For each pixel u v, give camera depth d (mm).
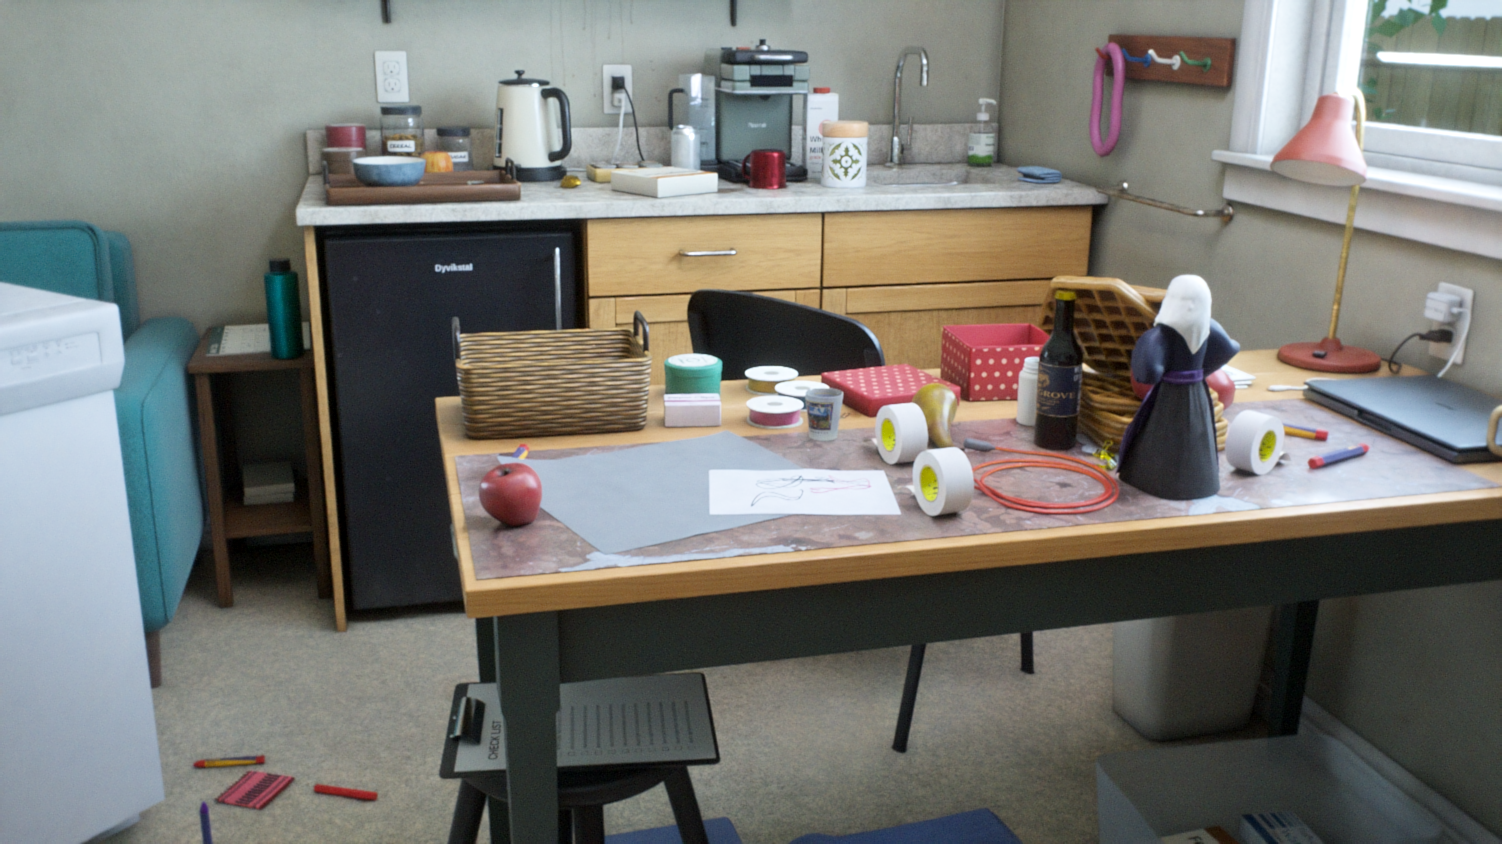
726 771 2403
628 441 1754
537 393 1743
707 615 1424
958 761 2444
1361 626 2338
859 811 2287
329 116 3173
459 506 1517
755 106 3182
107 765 2080
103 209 3104
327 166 2729
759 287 2929
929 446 1742
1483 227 2004
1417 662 2213
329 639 2892
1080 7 3135
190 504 2850
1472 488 1607
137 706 2108
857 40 3442
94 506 1991
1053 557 1455
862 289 2991
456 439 1754
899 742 2472
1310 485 1611
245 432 3323
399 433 2848
